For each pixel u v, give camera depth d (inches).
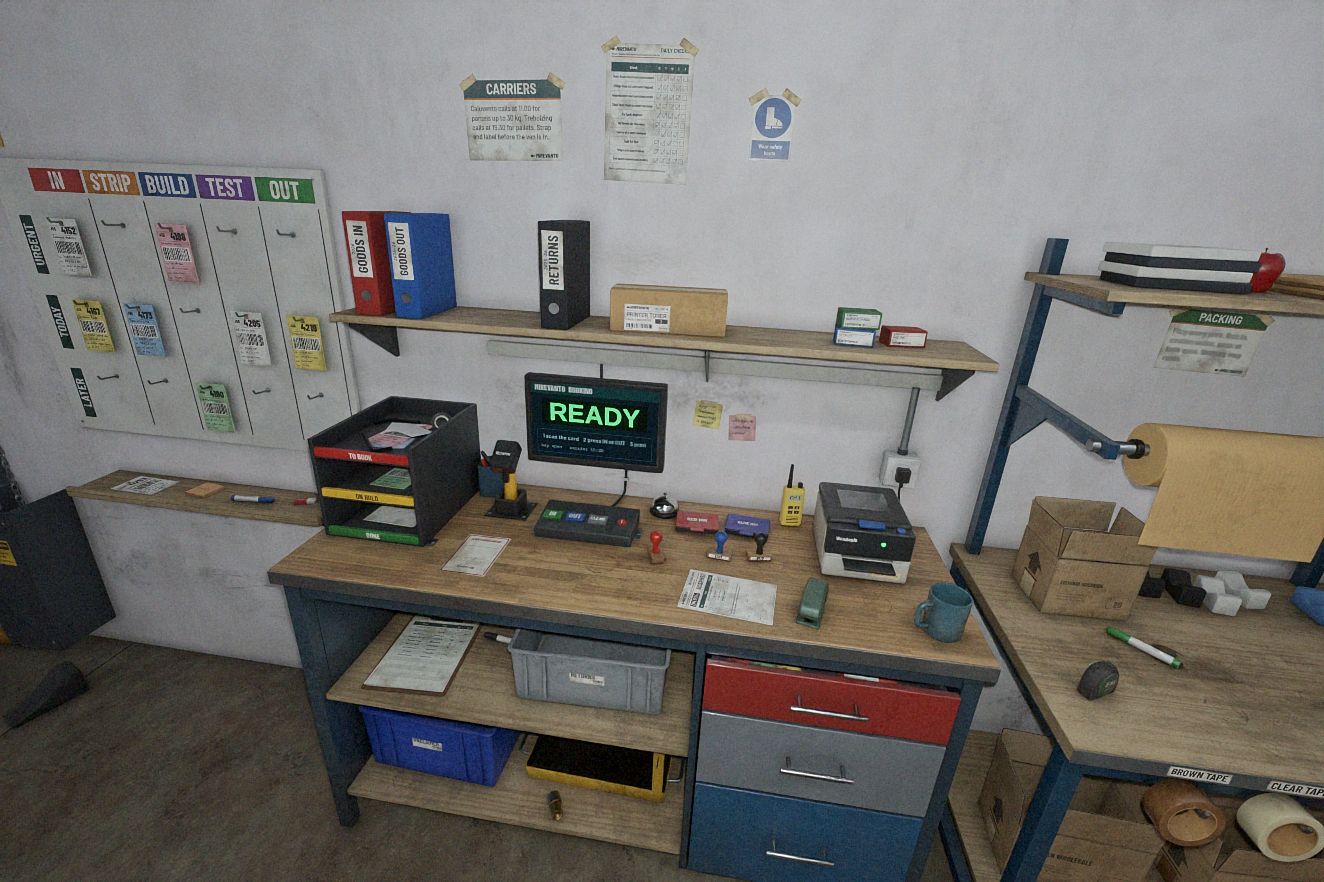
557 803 63.10
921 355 51.32
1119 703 44.49
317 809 68.83
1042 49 48.80
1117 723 42.68
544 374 62.98
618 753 70.44
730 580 54.40
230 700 82.90
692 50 52.48
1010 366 58.28
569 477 70.21
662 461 64.01
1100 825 52.33
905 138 52.57
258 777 72.23
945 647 47.25
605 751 70.62
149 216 65.15
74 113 62.95
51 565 81.49
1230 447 40.36
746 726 51.48
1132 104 49.24
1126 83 48.79
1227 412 56.86
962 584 65.10
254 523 80.06
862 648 46.77
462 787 65.73
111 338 71.71
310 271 64.71
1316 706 45.00
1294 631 53.47
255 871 62.24
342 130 59.50
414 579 52.57
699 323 54.66
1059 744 42.24
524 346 64.21
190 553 83.86
